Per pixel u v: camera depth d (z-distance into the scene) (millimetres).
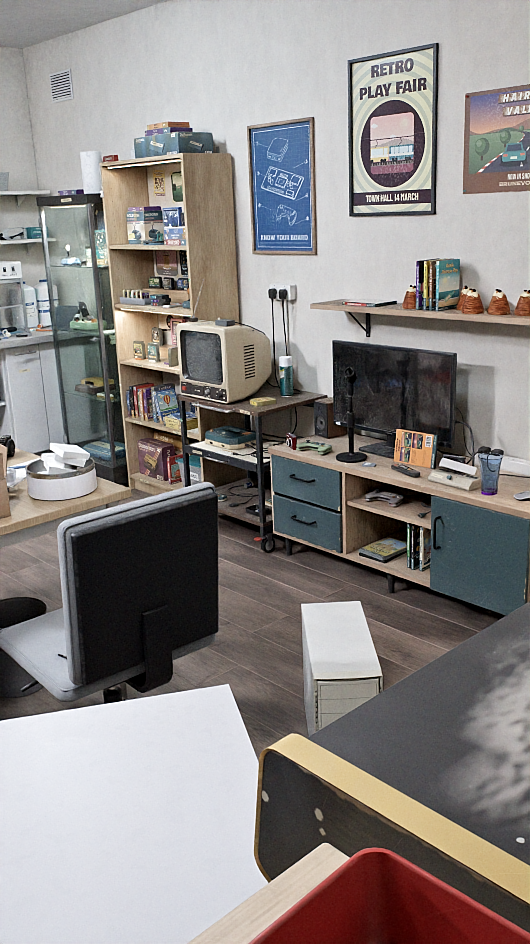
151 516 2019
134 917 889
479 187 3276
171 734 1195
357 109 3607
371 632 3241
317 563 3883
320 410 3932
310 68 3743
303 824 405
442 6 3218
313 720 2337
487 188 3252
